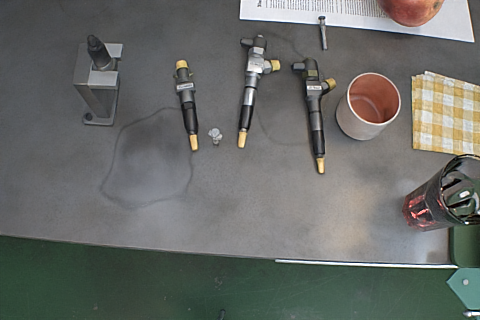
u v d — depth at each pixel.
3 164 0.698
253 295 1.476
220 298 1.472
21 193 0.689
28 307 1.447
